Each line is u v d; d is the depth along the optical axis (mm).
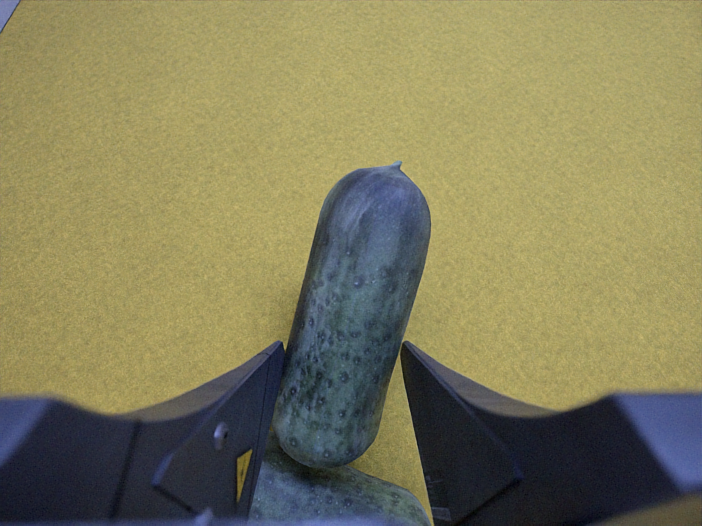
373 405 135
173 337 219
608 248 246
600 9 324
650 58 306
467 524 80
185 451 62
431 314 227
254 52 297
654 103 289
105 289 228
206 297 228
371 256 119
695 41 314
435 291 233
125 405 206
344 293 122
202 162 261
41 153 260
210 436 72
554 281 237
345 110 280
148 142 265
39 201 247
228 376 96
